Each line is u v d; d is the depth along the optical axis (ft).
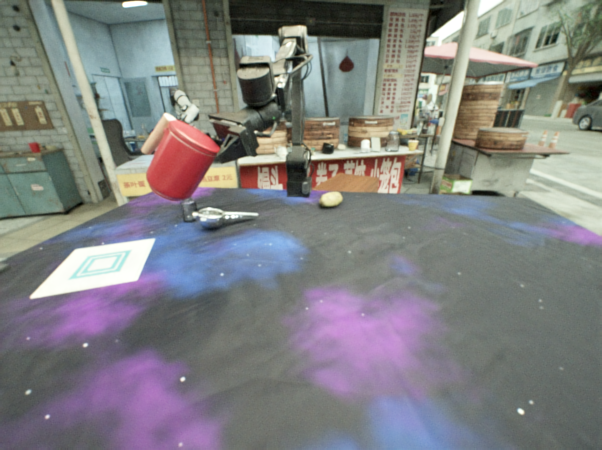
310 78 20.439
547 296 1.604
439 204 3.097
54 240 2.462
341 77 20.034
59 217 10.583
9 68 9.561
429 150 23.236
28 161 9.705
